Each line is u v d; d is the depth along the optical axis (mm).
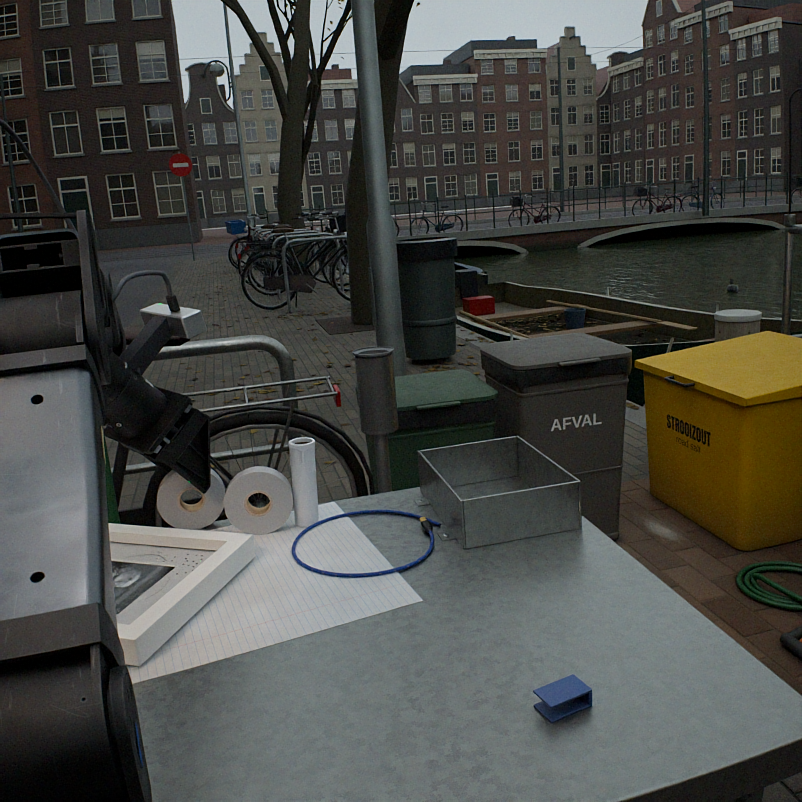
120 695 321
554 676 576
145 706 573
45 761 297
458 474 961
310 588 734
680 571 2426
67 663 330
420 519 855
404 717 542
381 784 480
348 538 836
